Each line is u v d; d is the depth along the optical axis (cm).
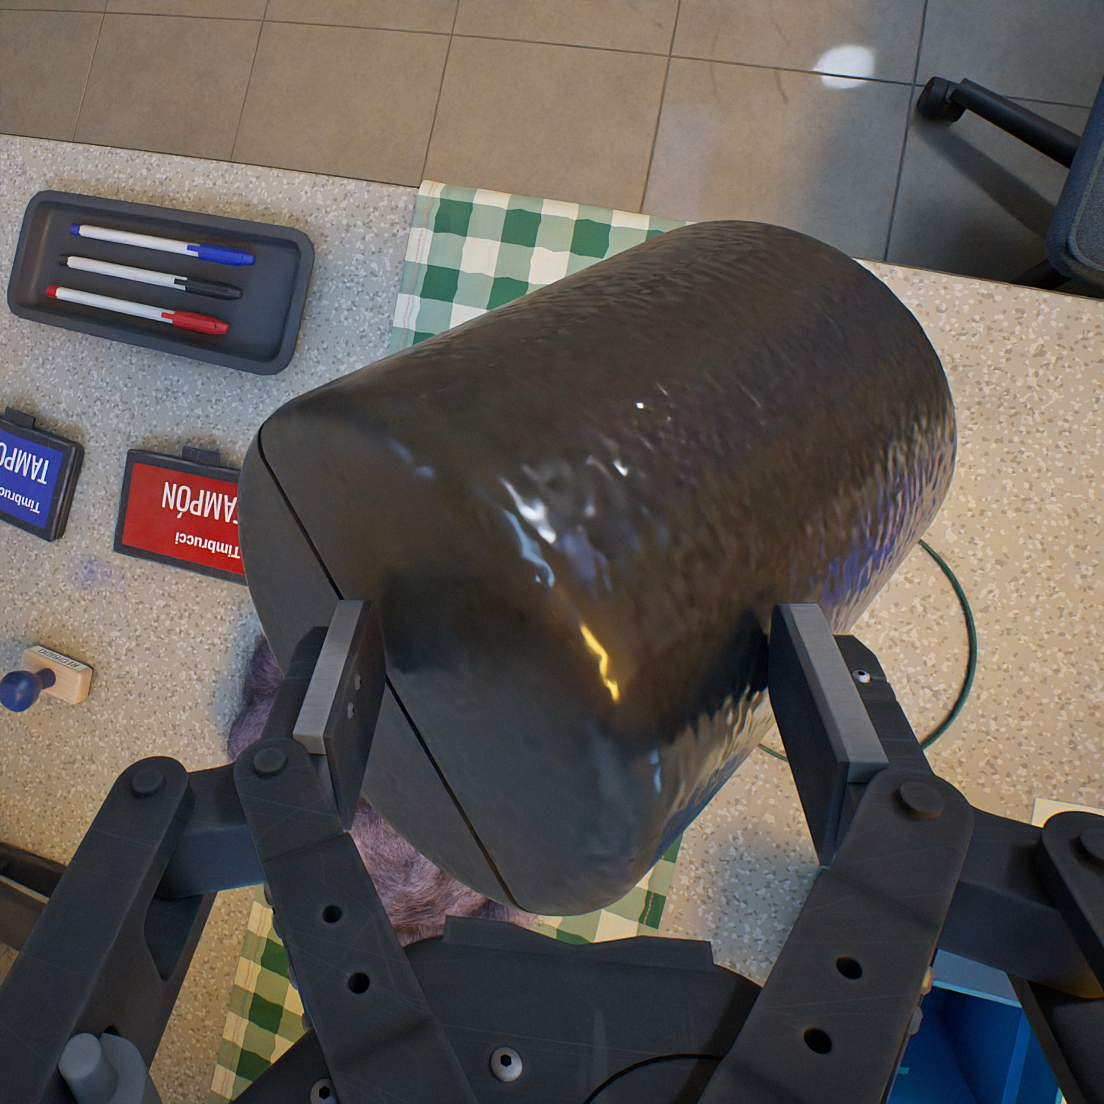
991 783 39.1
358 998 8.3
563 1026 8.2
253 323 55.1
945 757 40.0
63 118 152.3
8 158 63.5
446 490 13.5
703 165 114.5
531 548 12.7
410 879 40.9
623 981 8.5
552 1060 7.9
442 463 13.7
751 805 43.0
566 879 14.0
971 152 102.8
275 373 52.7
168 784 12.1
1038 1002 8.7
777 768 42.7
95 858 11.0
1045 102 100.2
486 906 42.1
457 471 13.5
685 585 13.3
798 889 41.8
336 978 8.5
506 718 13.9
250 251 55.6
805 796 12.0
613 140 119.0
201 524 53.6
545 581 12.5
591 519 13.2
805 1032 7.2
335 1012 8.2
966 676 40.0
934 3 105.4
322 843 10.3
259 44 139.8
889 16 107.3
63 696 55.8
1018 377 40.3
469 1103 7.0
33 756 58.6
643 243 23.5
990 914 8.9
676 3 117.3
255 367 53.1
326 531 16.9
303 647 15.4
